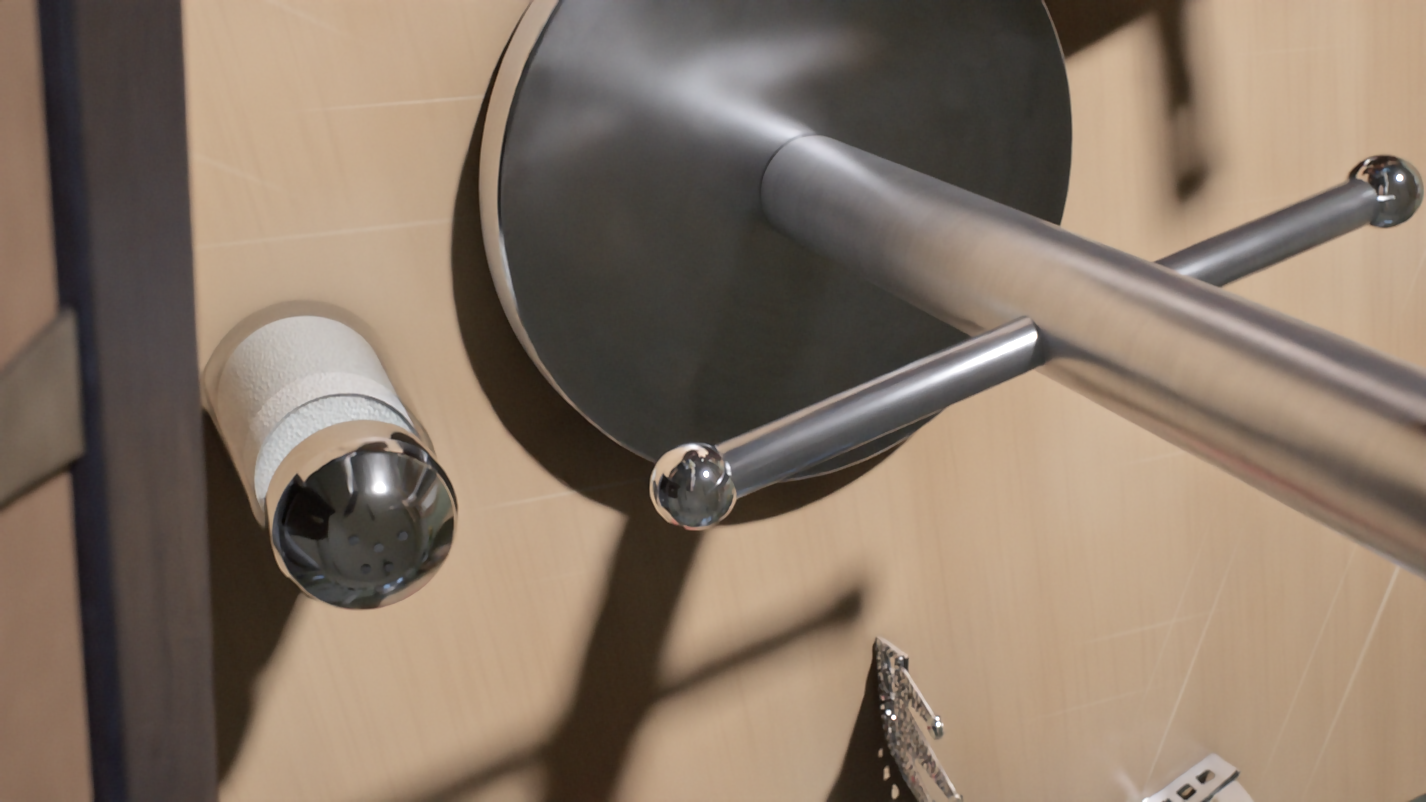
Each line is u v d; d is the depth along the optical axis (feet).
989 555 1.441
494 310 1.172
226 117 1.052
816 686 1.408
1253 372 0.704
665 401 1.187
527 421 1.212
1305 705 1.685
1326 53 1.415
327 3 1.055
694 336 1.179
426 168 1.118
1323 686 1.687
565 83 1.077
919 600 1.425
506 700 1.283
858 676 1.424
